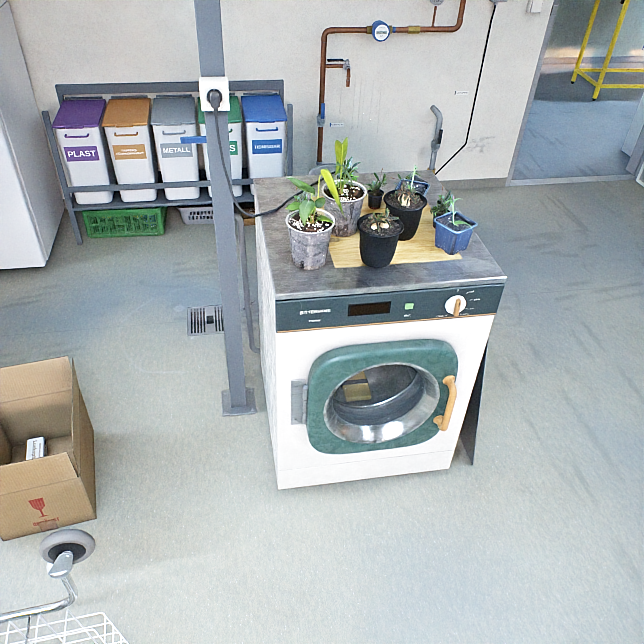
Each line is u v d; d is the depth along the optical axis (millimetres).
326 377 1568
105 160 2874
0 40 2485
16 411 1981
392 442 1805
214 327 2611
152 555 1791
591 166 4025
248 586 1728
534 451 2142
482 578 1770
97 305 2701
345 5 2916
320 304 1456
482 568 1794
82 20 2770
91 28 2797
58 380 1960
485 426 2225
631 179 3885
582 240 3279
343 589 1731
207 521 1884
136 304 2716
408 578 1762
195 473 2022
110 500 1931
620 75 5605
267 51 2995
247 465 2054
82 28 2791
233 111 2893
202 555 1797
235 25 2892
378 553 1820
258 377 2383
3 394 1925
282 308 1444
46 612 1239
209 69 1444
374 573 1771
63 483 1725
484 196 3640
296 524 1887
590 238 3298
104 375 2363
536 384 2405
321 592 1722
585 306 2817
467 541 1861
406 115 3339
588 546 1862
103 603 1677
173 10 2806
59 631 1615
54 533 1092
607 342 2620
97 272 2898
